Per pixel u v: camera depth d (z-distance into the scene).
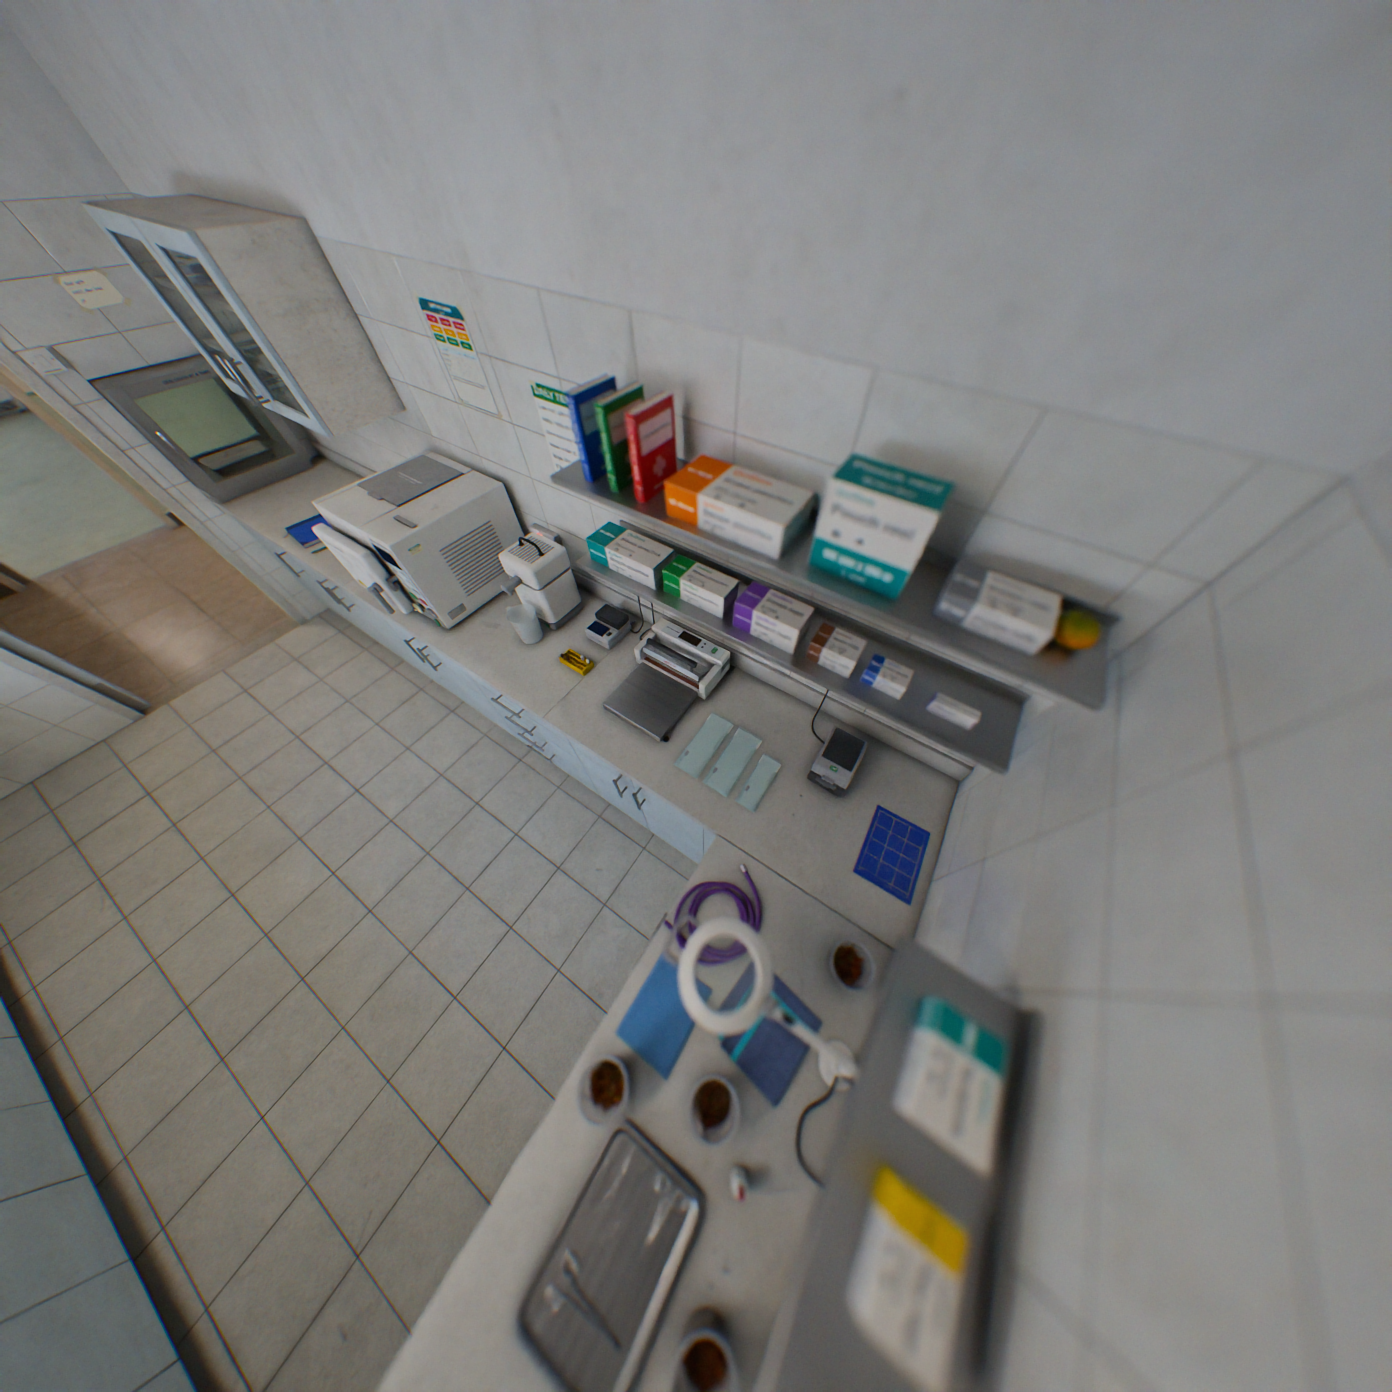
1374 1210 0.283
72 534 3.492
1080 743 0.882
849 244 0.699
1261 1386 0.290
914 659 1.192
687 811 1.371
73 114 1.617
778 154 0.672
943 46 0.529
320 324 1.459
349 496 1.609
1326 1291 0.285
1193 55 0.453
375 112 0.978
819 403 0.891
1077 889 0.684
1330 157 0.451
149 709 2.538
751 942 0.851
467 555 1.707
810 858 1.296
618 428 1.020
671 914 1.195
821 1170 0.913
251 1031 1.685
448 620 1.766
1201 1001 0.439
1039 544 0.849
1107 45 0.474
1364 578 0.495
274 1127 1.531
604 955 1.869
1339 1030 0.338
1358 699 0.441
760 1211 0.877
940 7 0.513
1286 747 0.485
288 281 1.357
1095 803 0.746
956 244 0.636
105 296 1.831
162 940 1.856
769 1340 0.785
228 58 1.090
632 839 2.169
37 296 1.710
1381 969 0.333
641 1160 0.914
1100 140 0.515
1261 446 0.610
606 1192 0.885
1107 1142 0.457
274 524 2.212
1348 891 0.373
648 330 0.982
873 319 0.748
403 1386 0.746
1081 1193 0.457
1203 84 0.461
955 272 0.656
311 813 2.200
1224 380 0.588
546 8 0.702
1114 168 0.523
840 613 1.252
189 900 1.950
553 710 1.584
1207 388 0.601
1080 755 0.861
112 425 1.987
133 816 2.165
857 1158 0.551
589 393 1.011
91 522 3.594
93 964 1.798
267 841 2.112
